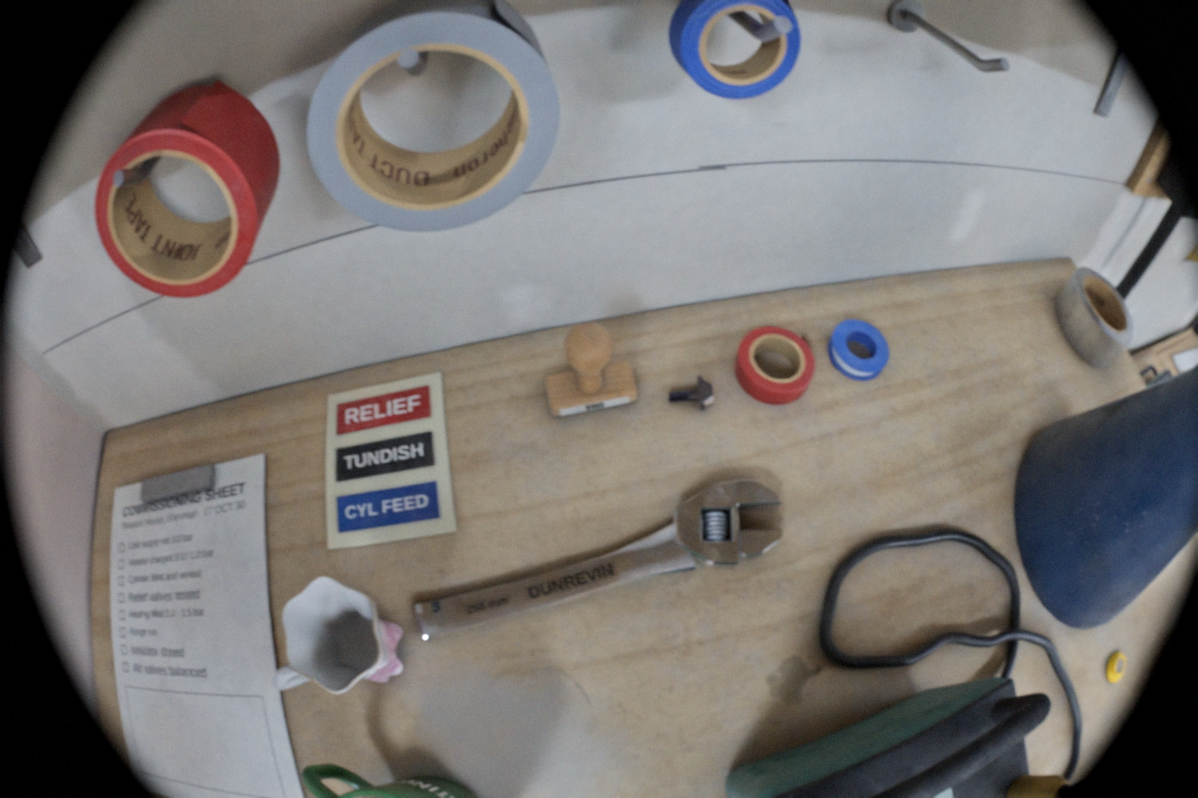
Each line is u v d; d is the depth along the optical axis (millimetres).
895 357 440
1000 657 301
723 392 423
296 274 339
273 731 278
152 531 348
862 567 350
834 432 404
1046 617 311
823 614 328
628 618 338
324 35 209
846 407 415
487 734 295
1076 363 438
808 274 469
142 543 341
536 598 336
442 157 262
